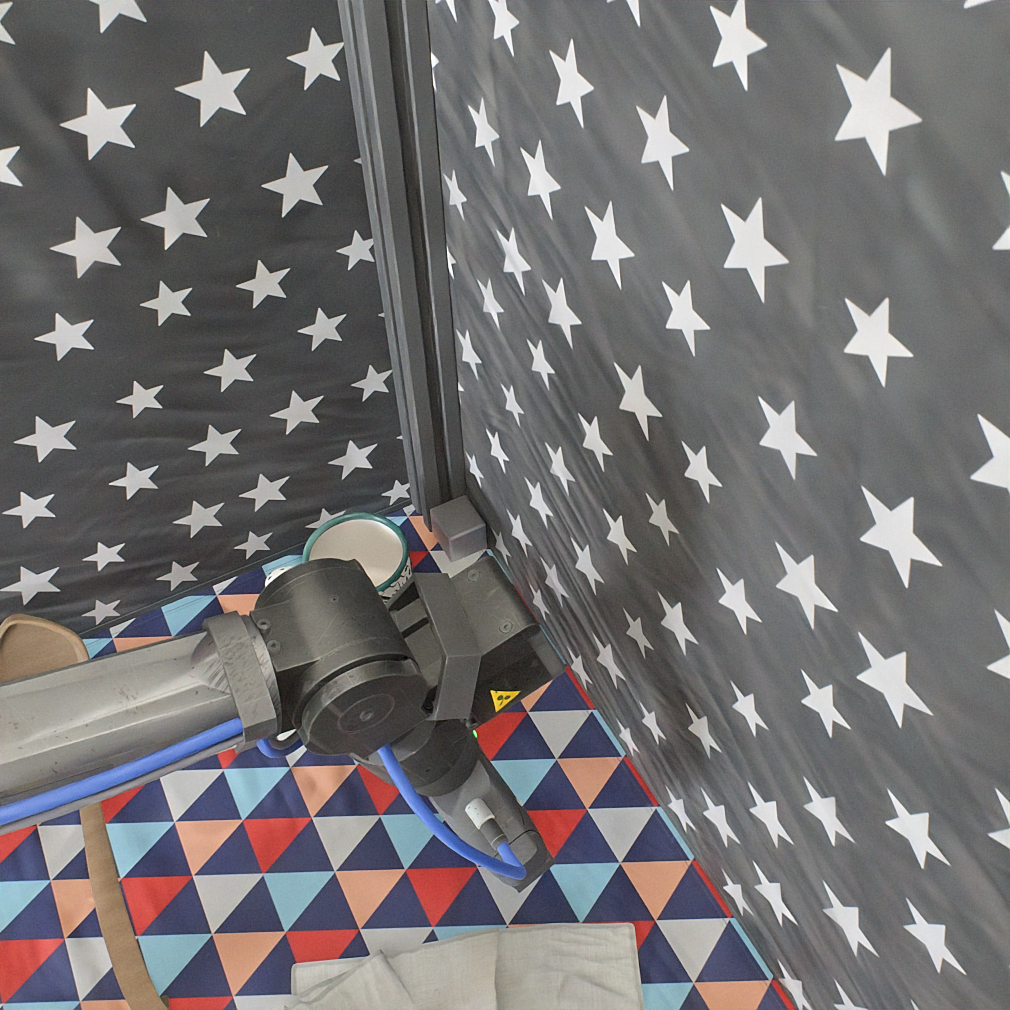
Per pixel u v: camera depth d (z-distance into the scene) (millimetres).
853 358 363
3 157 566
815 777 516
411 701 452
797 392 402
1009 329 296
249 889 730
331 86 628
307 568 459
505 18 501
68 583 815
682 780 697
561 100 482
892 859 478
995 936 425
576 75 461
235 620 429
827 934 578
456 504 906
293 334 748
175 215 638
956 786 409
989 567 342
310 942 706
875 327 347
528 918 713
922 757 422
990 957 435
